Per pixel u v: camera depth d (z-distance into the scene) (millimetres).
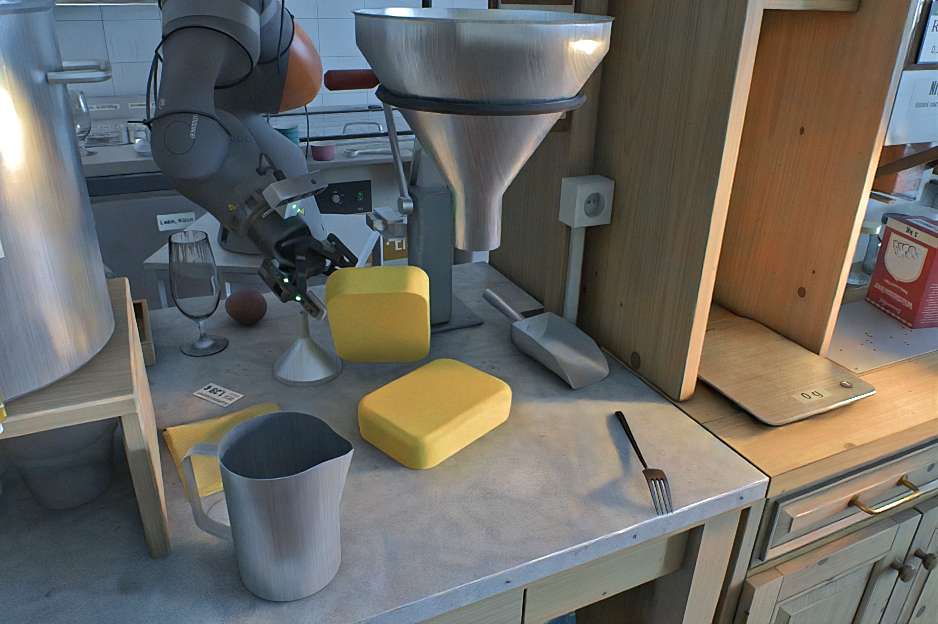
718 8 818
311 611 659
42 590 669
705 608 949
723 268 1289
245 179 942
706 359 1076
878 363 1122
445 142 649
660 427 950
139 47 2613
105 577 687
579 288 1162
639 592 1175
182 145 905
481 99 597
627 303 1077
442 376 968
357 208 2555
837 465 916
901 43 925
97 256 683
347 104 3034
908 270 1239
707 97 858
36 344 607
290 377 1023
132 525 754
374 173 2531
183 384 1018
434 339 1166
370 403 904
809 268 1117
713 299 1326
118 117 2653
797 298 1148
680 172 924
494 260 1473
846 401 976
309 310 924
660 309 1007
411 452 845
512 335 1113
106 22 2536
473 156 655
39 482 813
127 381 643
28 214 576
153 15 2591
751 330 1171
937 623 1338
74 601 659
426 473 849
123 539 735
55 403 606
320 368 1033
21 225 573
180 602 663
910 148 1035
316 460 712
